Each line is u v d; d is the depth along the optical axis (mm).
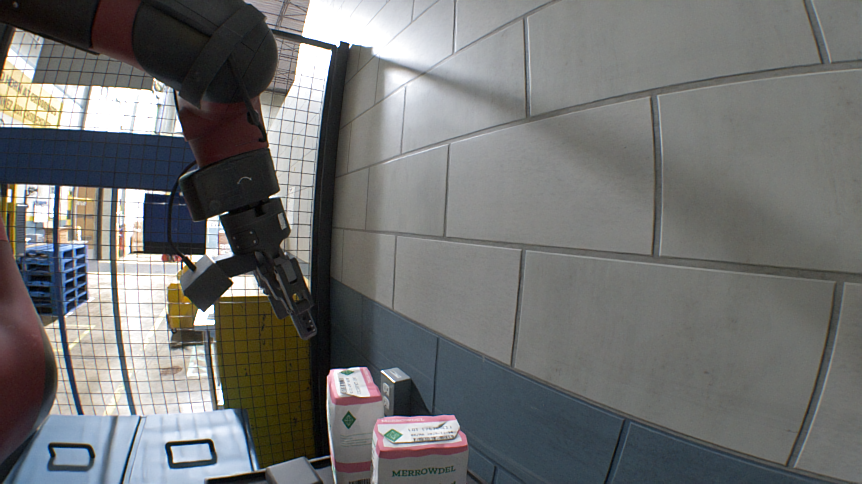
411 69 783
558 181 430
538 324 447
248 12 172
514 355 481
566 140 418
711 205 263
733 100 235
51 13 88
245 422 814
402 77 821
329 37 1568
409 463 302
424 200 708
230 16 163
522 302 475
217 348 1039
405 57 814
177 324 3003
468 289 578
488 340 529
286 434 1188
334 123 1214
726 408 226
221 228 12117
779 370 189
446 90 654
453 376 601
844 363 136
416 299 720
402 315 771
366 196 974
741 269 235
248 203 298
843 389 131
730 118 240
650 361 307
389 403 714
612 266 359
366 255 957
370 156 964
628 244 343
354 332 1028
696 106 270
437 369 646
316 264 1216
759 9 192
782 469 159
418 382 702
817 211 172
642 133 327
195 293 268
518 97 491
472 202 578
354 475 405
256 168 300
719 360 242
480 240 559
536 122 461
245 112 268
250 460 644
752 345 216
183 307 3042
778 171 203
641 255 329
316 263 1216
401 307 775
